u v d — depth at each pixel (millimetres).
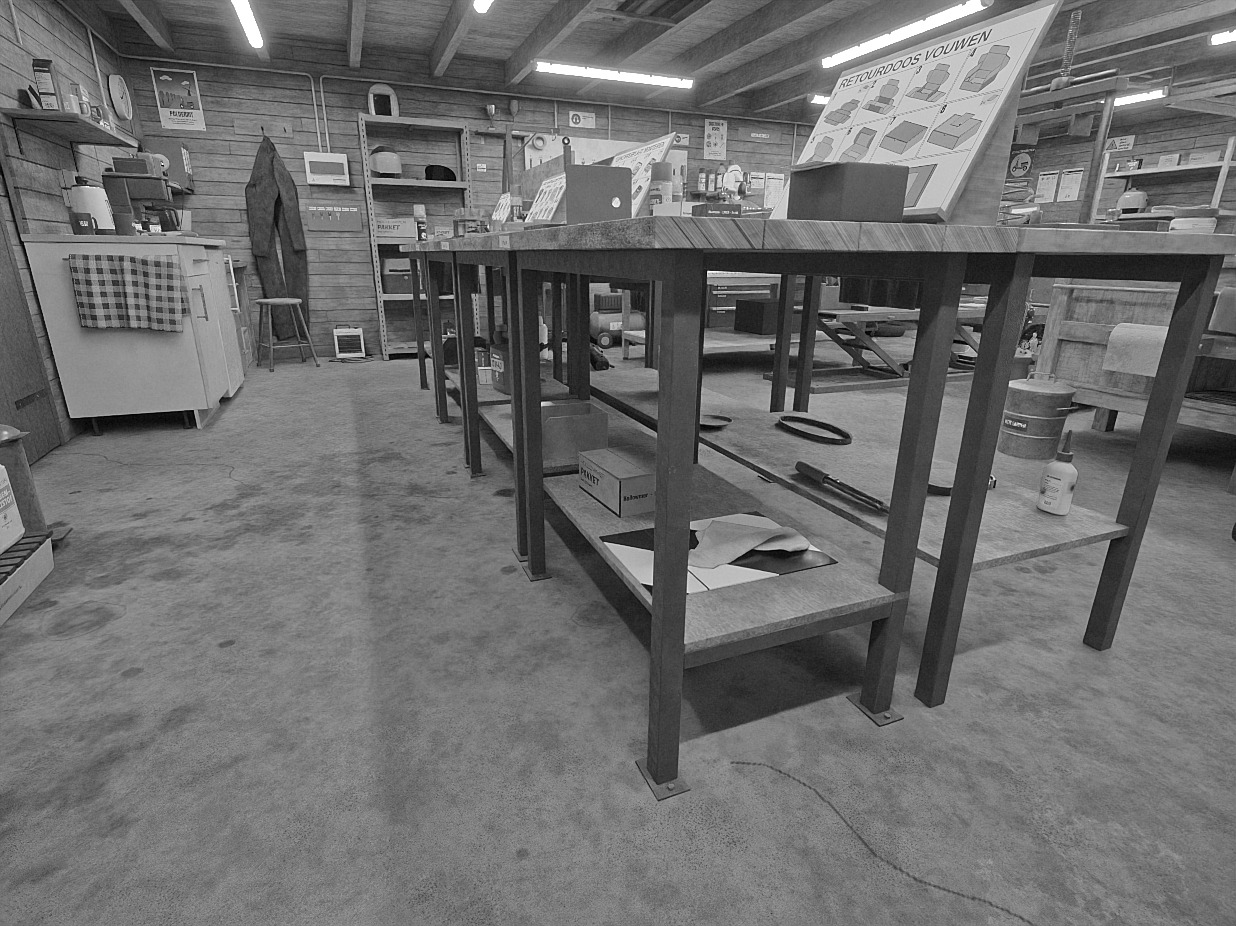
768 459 1769
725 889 885
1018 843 958
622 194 1626
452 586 1684
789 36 4527
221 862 918
